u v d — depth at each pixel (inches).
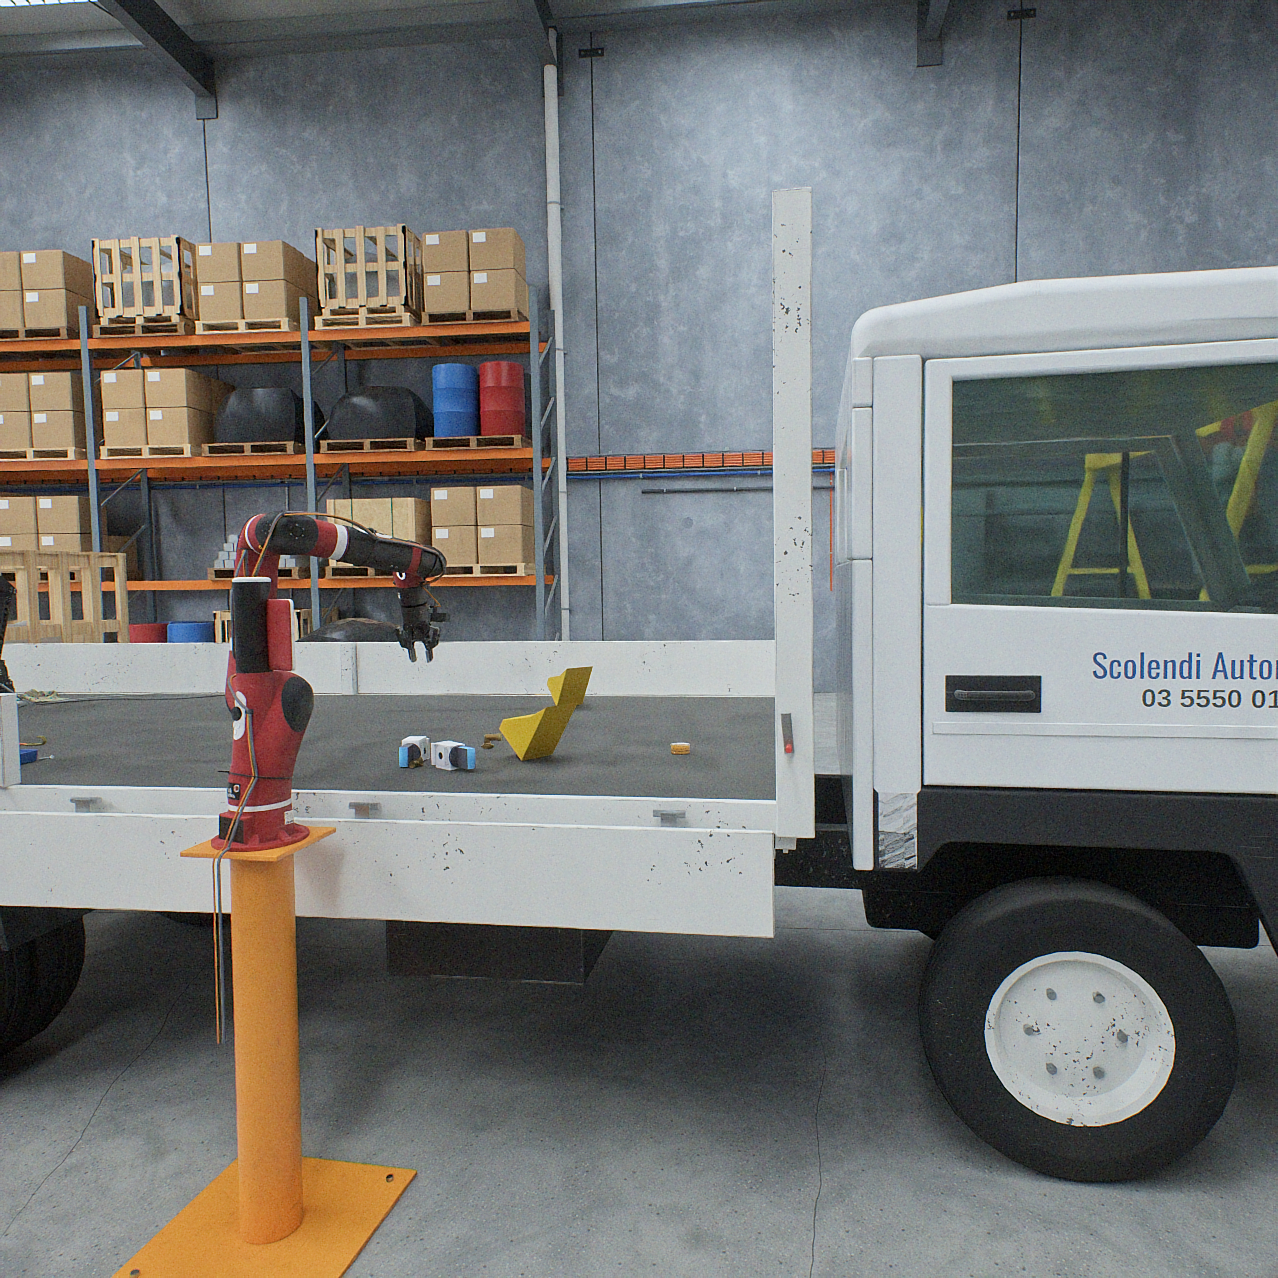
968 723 91.21
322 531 90.71
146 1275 84.07
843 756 122.26
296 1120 88.96
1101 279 87.76
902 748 92.70
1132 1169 93.21
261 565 93.87
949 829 92.41
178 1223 90.52
